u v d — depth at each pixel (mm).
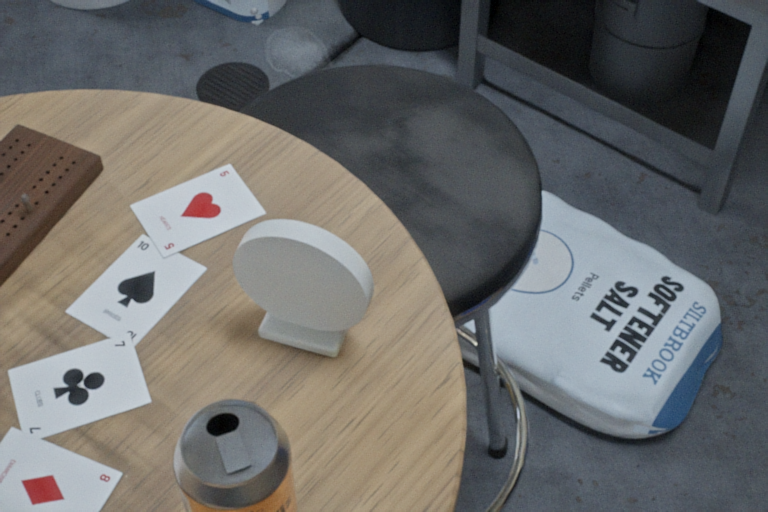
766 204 2150
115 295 858
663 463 1806
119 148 956
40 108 987
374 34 2416
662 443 1829
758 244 2088
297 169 941
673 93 2317
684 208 2143
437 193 1167
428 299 857
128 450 776
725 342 1952
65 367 816
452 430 786
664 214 2134
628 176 2195
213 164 944
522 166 1195
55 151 929
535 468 1801
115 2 2509
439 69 2386
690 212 2137
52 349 829
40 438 781
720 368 1918
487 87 2352
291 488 669
